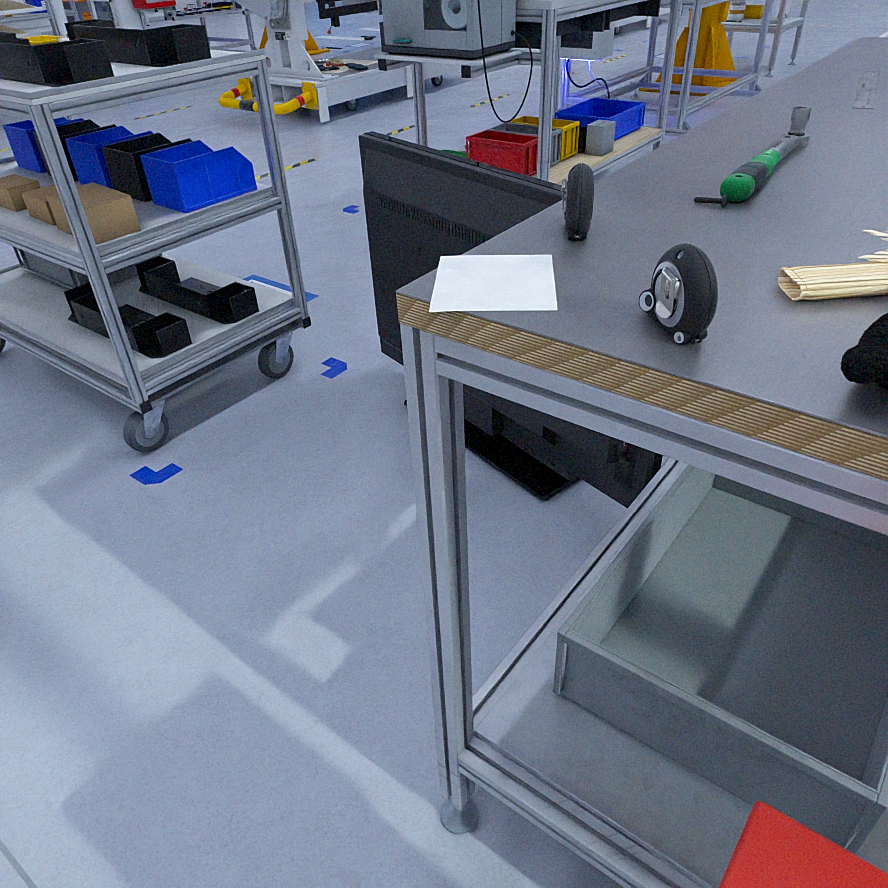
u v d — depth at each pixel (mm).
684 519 1295
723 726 848
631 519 1376
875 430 417
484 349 574
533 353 545
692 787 928
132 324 2072
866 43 1520
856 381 423
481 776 974
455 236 1637
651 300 526
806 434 443
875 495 435
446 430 670
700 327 487
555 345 528
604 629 1101
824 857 517
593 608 1011
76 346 1986
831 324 523
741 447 475
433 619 841
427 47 2628
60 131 2176
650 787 930
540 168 2916
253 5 4877
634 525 1344
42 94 1413
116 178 1961
